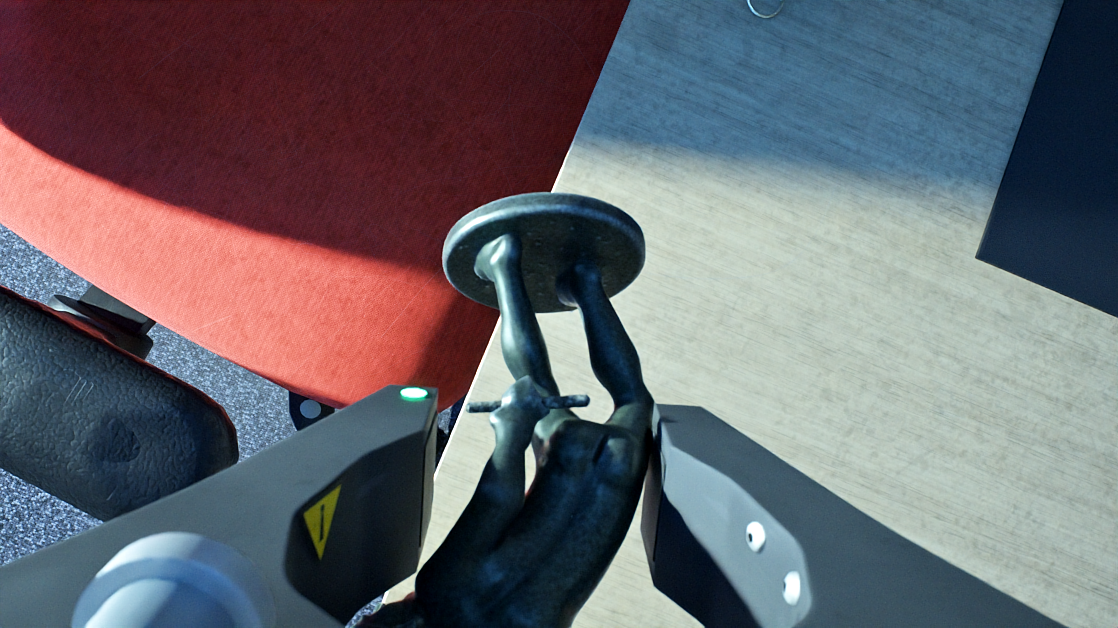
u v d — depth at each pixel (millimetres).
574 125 657
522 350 155
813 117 441
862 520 115
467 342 639
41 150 601
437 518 408
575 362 420
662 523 139
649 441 153
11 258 1111
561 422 148
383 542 131
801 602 101
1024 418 435
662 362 423
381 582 133
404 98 625
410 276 615
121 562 71
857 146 442
